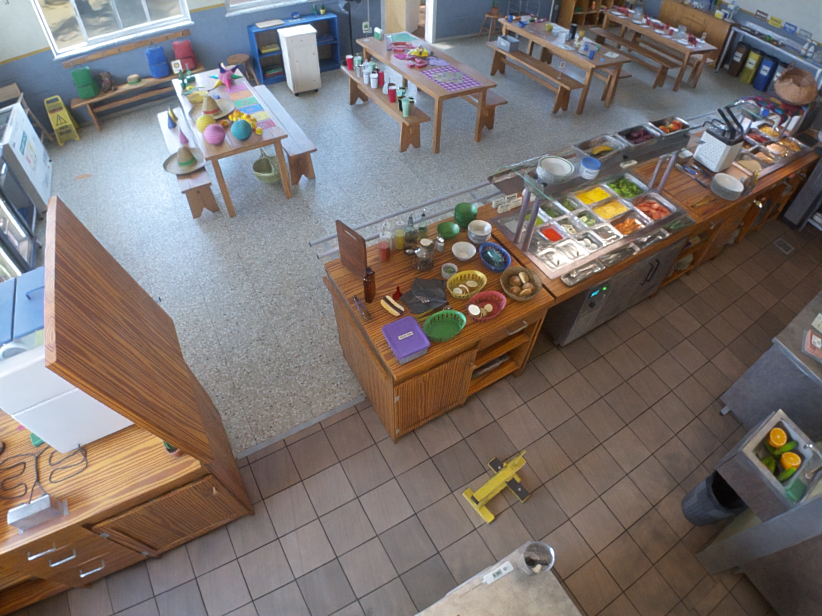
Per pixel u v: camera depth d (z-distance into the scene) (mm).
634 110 6037
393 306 2329
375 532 2453
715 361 3241
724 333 3422
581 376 3154
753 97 3335
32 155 4227
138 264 3809
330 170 4779
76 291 1371
